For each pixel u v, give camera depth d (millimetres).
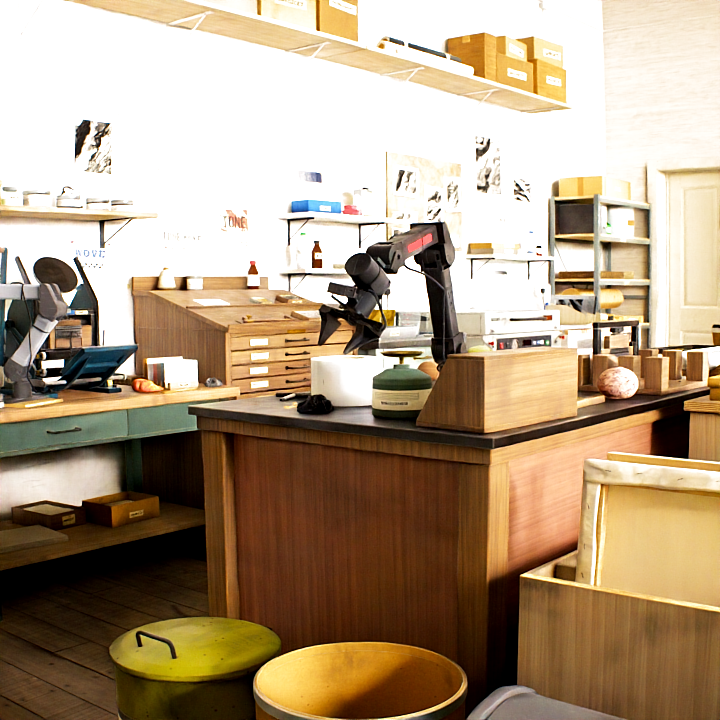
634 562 1569
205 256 4568
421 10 5729
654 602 1439
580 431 1880
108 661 2776
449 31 5956
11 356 3505
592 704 1515
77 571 3702
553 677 1558
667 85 7240
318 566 1966
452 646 1769
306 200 4855
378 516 1857
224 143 4615
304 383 4256
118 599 3365
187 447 4087
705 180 7281
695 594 1501
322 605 1968
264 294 4578
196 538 4145
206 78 4503
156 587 3513
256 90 4751
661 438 2246
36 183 3856
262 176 4818
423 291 5844
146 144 4266
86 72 3997
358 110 5341
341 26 4747
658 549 1543
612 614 1485
